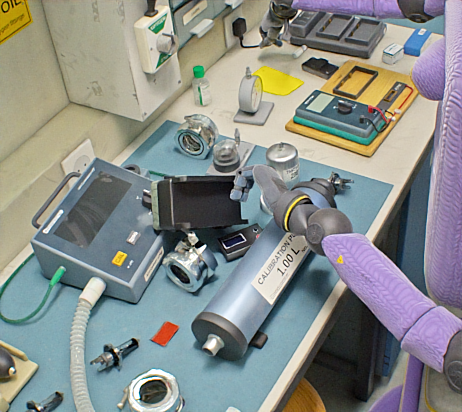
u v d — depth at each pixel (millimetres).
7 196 1200
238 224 1159
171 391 937
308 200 1014
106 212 1183
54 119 1364
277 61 1648
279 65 1633
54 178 1276
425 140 1370
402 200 1291
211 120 1378
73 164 1299
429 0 1202
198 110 1527
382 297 883
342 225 956
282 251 1062
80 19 1217
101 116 1352
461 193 780
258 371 1009
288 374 1002
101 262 1113
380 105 1438
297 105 1503
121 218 1181
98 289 1099
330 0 1341
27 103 1299
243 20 1663
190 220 1135
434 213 857
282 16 1465
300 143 1403
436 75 871
